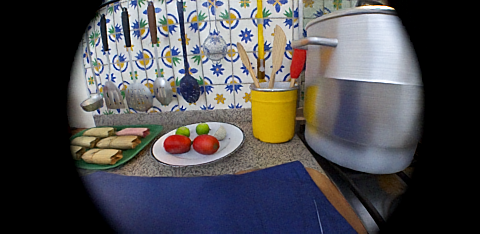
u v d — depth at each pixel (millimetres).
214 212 201
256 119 420
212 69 540
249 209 206
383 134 225
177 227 191
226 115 577
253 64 538
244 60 473
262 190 242
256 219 189
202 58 529
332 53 253
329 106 278
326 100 281
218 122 533
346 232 167
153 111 582
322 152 319
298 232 170
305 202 217
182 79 479
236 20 495
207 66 537
